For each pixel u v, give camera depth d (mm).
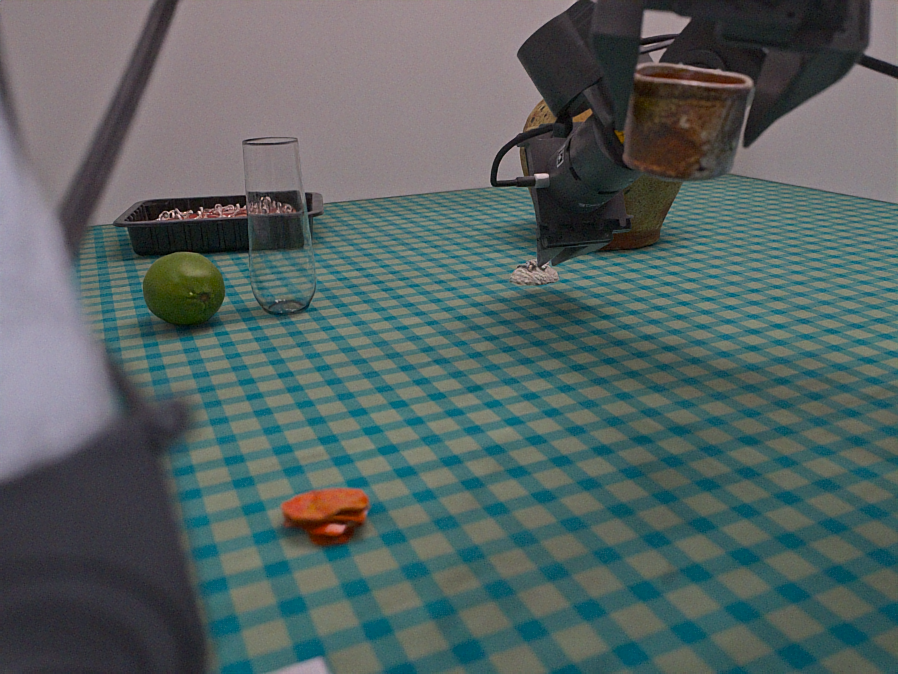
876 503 384
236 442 456
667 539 359
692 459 428
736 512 379
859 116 1110
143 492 109
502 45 1202
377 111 1154
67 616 108
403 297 717
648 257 835
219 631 308
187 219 861
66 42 966
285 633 306
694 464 423
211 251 887
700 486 402
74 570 105
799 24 311
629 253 852
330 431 467
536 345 595
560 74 532
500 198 1176
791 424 465
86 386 102
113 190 1040
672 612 313
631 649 294
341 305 698
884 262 798
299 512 366
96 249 916
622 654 292
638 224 853
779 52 365
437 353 583
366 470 423
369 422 478
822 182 1185
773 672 282
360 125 1150
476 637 302
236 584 335
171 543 114
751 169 1308
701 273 773
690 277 760
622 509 383
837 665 285
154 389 531
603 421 473
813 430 457
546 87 544
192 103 1047
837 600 318
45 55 961
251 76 1067
